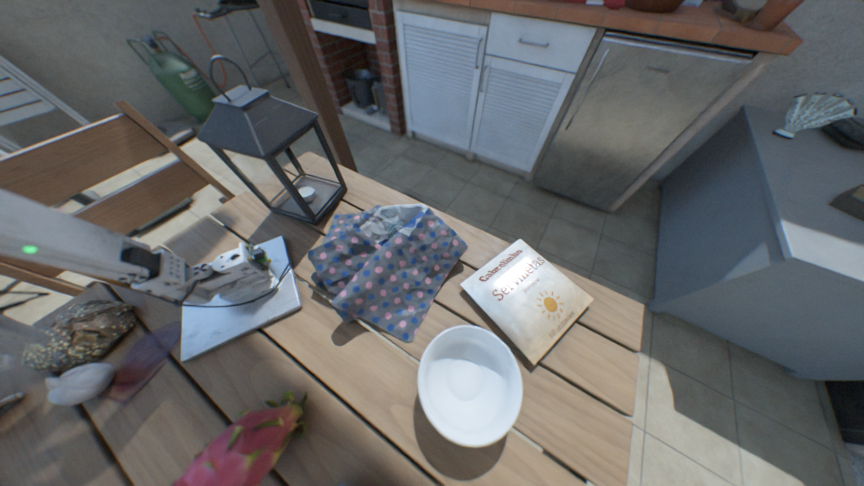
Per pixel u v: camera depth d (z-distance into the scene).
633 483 0.790
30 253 0.198
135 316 0.365
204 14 1.607
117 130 0.516
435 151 1.872
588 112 1.128
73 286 0.515
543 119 1.303
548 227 1.431
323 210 0.487
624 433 0.292
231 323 0.353
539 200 1.565
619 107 1.053
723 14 0.888
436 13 1.208
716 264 0.895
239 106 0.312
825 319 0.746
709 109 0.951
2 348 0.340
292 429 0.275
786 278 0.719
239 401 0.307
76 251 0.217
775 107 1.183
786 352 0.906
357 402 0.308
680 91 0.918
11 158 0.428
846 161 0.927
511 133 1.457
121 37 1.676
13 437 0.283
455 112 1.557
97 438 0.286
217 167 1.726
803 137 1.025
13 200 0.197
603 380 0.325
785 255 0.682
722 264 0.871
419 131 1.838
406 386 0.319
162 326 0.360
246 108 0.319
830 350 0.810
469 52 1.252
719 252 0.909
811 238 0.701
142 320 0.365
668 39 0.890
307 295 0.392
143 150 0.553
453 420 0.281
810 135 1.035
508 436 0.289
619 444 0.286
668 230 1.280
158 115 1.991
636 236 1.399
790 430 0.876
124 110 0.512
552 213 1.499
